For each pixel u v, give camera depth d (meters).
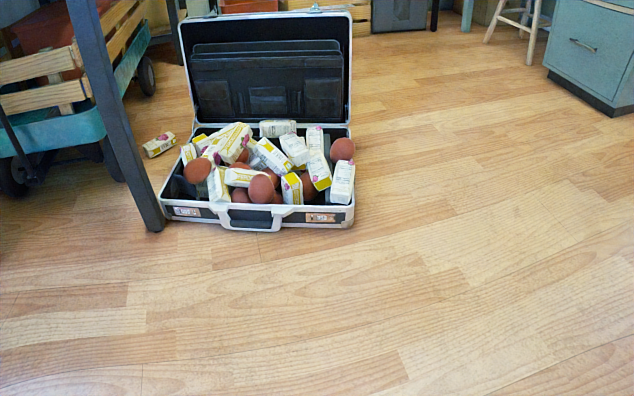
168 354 0.546
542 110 1.177
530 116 1.147
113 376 0.502
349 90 0.968
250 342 0.572
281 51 0.920
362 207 0.850
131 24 1.115
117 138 0.651
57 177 0.982
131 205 0.881
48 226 0.806
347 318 0.607
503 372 0.481
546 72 1.453
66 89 0.685
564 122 1.101
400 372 0.508
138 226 0.818
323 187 0.810
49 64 0.648
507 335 0.534
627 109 1.101
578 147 0.976
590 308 0.549
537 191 0.838
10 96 0.656
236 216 0.799
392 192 0.887
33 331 0.561
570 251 0.665
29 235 0.775
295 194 0.790
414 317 0.595
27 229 0.793
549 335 0.520
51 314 0.594
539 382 0.461
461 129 1.105
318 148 0.940
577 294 0.577
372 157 1.012
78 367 0.510
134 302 0.636
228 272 0.706
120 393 0.479
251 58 0.922
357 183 0.924
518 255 0.681
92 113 0.742
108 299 0.637
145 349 0.551
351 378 0.507
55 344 0.543
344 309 0.624
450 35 1.880
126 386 0.489
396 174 0.944
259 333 0.588
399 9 2.069
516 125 1.105
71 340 0.552
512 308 0.578
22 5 1.250
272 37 0.956
